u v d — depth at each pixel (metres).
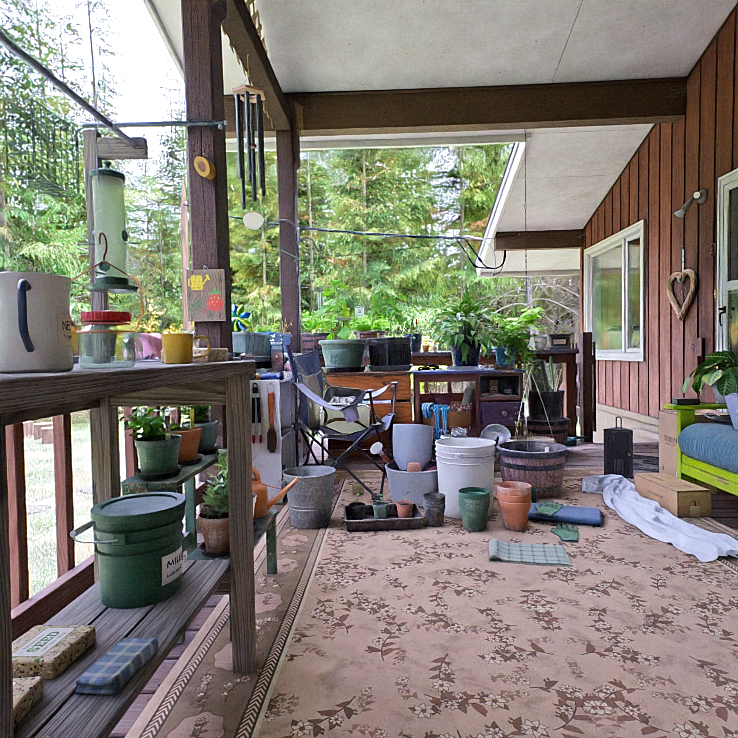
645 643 1.500
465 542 2.287
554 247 7.405
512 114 4.894
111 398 1.384
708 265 4.538
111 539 1.161
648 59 4.626
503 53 4.529
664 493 2.666
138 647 0.971
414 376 4.381
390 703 1.263
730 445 2.404
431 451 2.957
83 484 7.297
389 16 4.179
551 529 2.409
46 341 0.697
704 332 4.609
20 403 0.534
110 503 1.262
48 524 5.533
